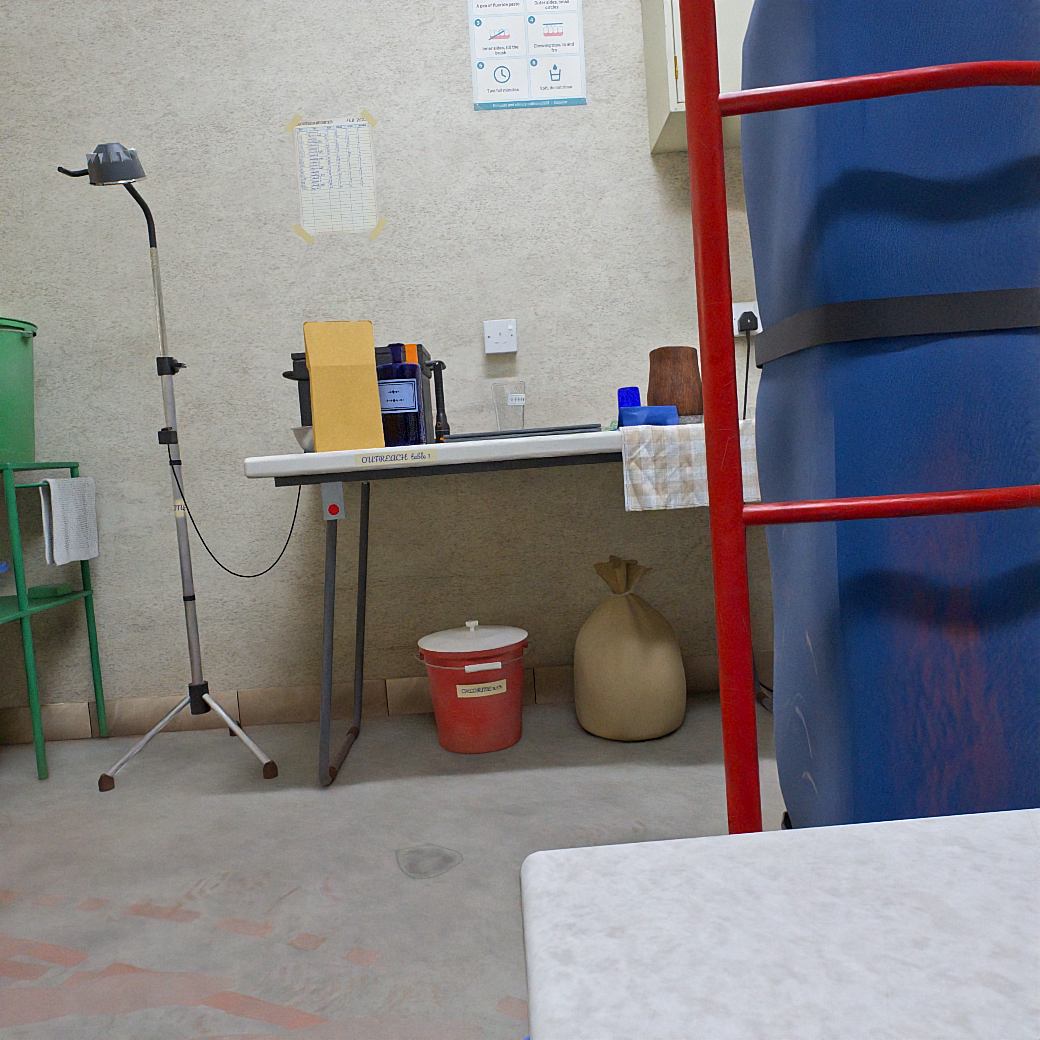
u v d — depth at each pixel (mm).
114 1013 1078
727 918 204
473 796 1682
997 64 549
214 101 2156
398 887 1344
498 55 2156
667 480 1608
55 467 2076
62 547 1965
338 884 1368
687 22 566
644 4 2108
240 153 2165
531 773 1780
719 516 585
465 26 2151
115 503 2224
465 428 2223
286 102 2158
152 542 2232
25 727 2250
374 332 2202
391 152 2170
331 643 1732
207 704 1963
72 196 2167
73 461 2215
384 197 2178
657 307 2207
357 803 1690
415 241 2187
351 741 2022
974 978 175
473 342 2207
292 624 2253
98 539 2230
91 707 2249
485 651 1874
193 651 1950
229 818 1662
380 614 2254
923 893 208
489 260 2193
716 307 573
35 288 2182
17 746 2230
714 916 205
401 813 1626
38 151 2158
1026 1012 164
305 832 1573
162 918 1302
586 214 2188
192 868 1461
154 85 2151
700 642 2271
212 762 1994
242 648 2255
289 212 2177
